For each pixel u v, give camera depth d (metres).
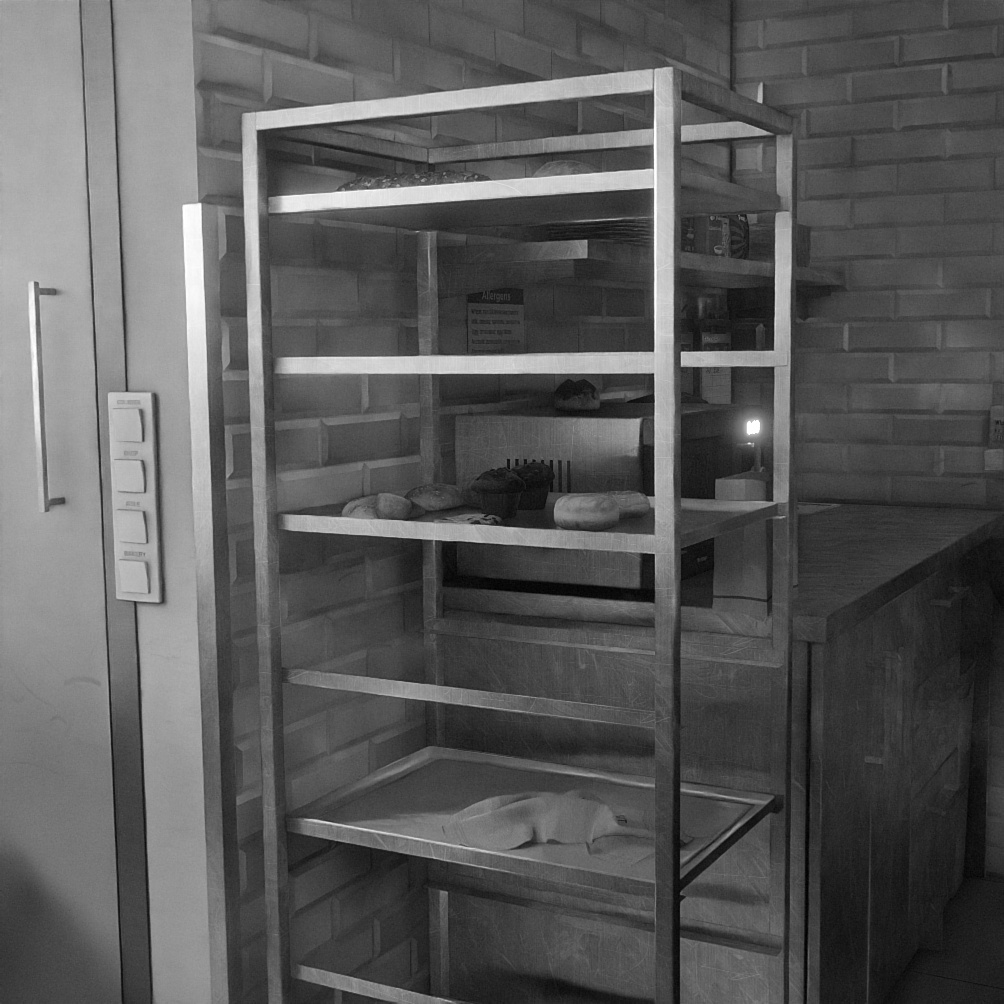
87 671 2.132
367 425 2.311
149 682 2.075
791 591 2.121
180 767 2.063
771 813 2.126
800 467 3.685
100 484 2.083
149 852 2.109
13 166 2.100
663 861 1.763
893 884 2.619
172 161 1.958
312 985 2.244
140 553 2.046
